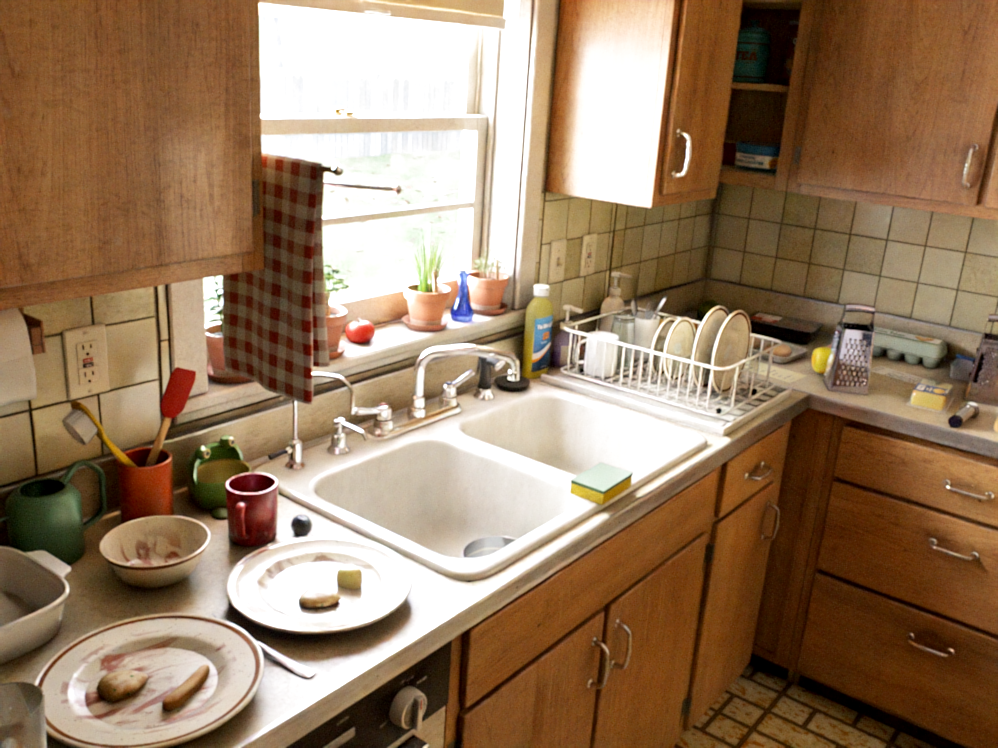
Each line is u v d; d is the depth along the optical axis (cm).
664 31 207.9
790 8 280.5
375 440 191.5
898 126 243.8
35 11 100.2
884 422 231.0
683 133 216.1
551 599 161.2
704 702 239.8
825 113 254.5
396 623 132.4
